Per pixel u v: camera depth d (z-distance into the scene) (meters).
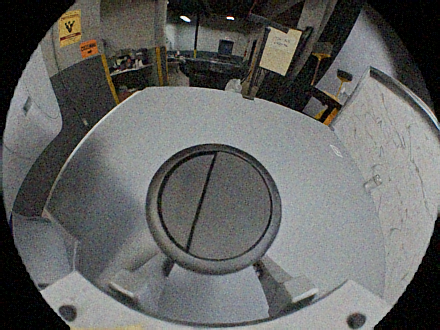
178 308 0.071
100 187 0.142
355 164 0.373
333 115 0.651
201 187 0.061
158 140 0.232
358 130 0.354
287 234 0.154
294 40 0.591
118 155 0.190
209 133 0.270
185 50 5.335
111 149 0.195
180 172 0.064
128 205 0.141
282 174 0.229
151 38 1.289
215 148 0.073
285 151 0.281
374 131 0.247
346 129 0.442
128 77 2.188
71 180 0.123
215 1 1.743
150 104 0.332
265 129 0.328
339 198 0.215
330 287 0.082
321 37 0.493
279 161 0.252
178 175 0.063
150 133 0.242
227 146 0.075
